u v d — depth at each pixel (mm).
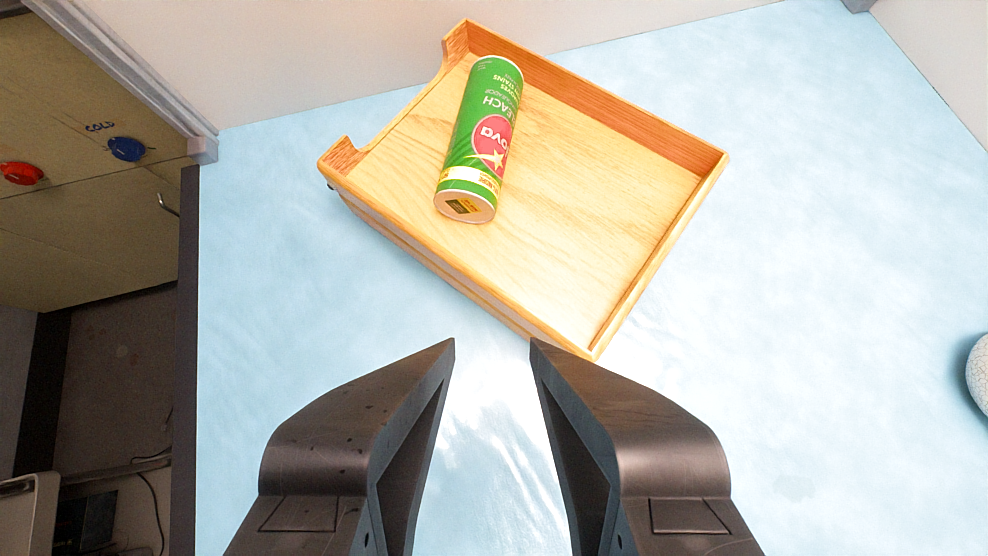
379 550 73
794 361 432
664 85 570
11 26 521
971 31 495
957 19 505
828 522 380
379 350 458
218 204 536
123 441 1186
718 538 59
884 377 422
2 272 999
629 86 572
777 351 436
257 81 522
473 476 408
